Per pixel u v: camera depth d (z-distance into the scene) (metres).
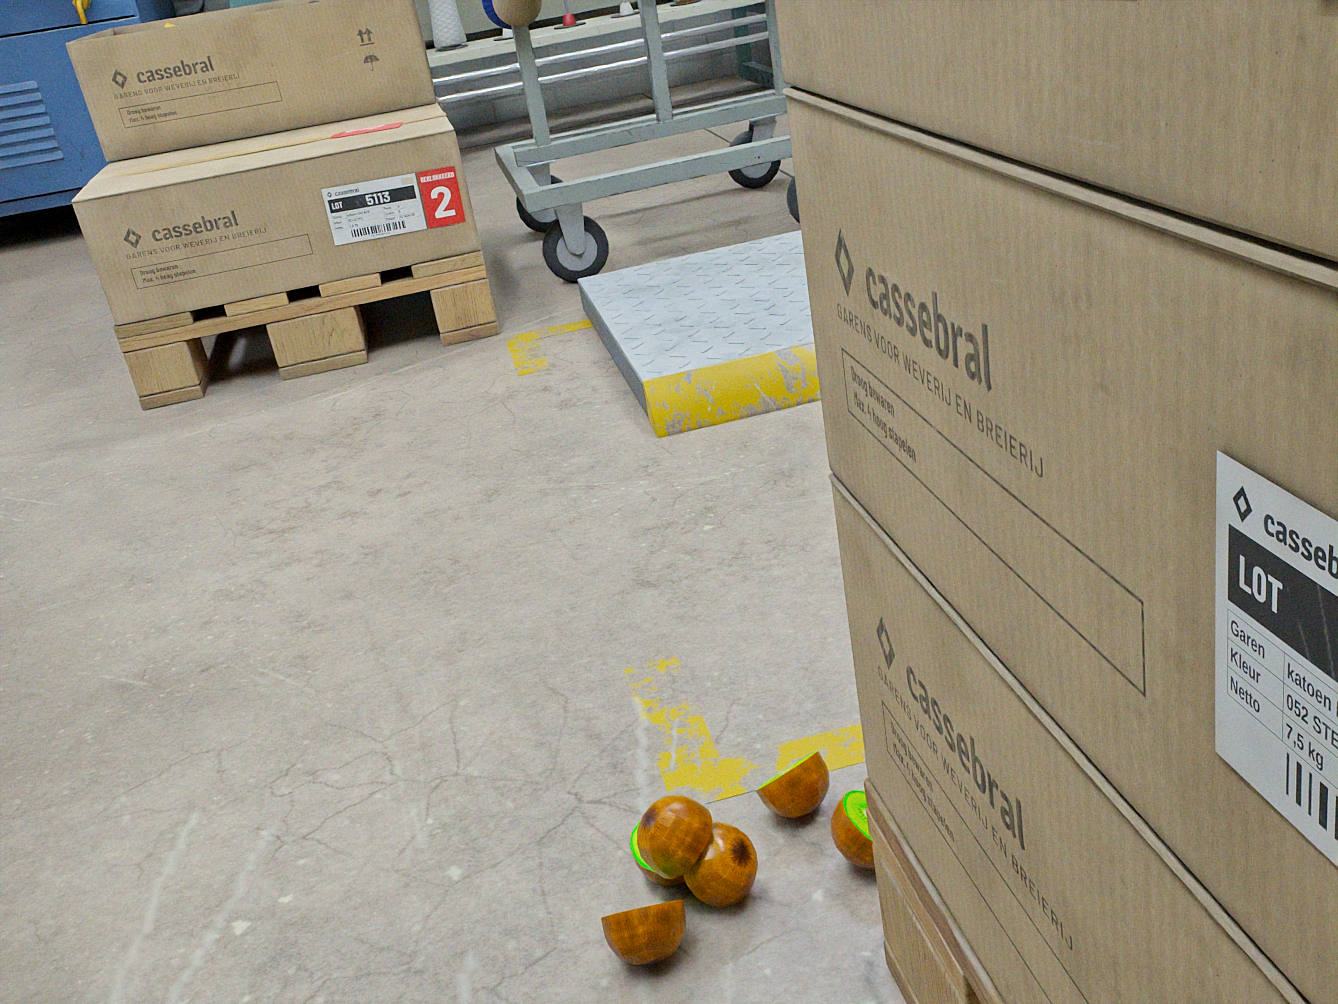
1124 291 0.369
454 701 1.253
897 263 0.545
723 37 4.731
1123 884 0.467
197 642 1.452
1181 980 0.440
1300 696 0.331
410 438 1.924
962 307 0.487
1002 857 0.591
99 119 2.441
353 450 1.918
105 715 1.342
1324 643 0.316
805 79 0.610
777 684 1.187
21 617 1.587
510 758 1.153
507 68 3.931
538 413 1.931
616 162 3.634
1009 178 0.425
